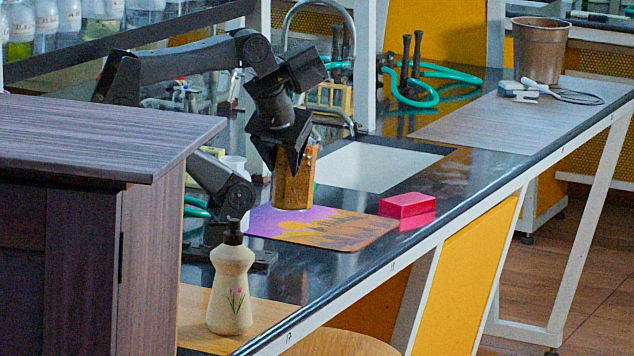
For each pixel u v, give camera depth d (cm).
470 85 486.4
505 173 395.8
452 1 514.7
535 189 632.7
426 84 464.4
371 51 422.5
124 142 198.9
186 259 320.6
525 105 465.5
